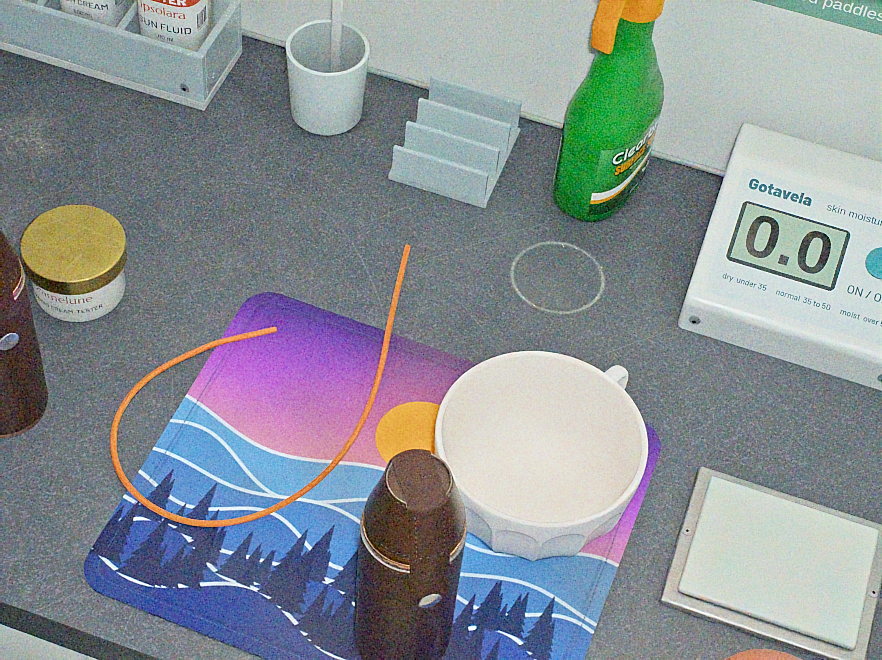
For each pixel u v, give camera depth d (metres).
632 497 0.902
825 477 1.001
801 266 1.044
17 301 0.896
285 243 1.089
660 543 0.962
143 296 1.052
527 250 1.100
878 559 0.959
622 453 0.942
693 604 0.931
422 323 1.054
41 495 0.953
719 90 1.105
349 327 1.045
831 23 1.035
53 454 0.971
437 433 0.906
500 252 1.097
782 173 1.061
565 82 1.147
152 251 1.076
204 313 1.046
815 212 1.052
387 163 1.142
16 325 0.901
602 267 1.096
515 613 0.923
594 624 0.923
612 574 0.944
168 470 0.967
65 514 0.946
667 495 0.984
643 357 1.050
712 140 1.140
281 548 0.939
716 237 1.054
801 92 1.083
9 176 1.109
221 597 0.916
